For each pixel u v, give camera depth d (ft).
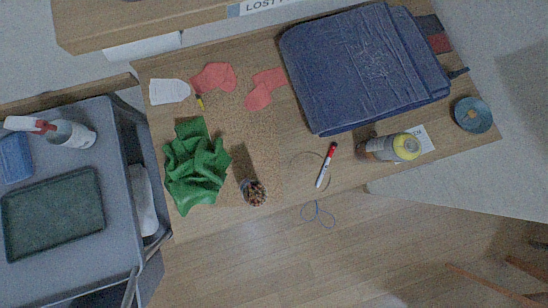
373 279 4.411
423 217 4.666
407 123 2.140
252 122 2.094
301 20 2.155
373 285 4.389
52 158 2.196
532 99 1.867
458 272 4.258
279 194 1.968
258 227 4.559
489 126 2.084
